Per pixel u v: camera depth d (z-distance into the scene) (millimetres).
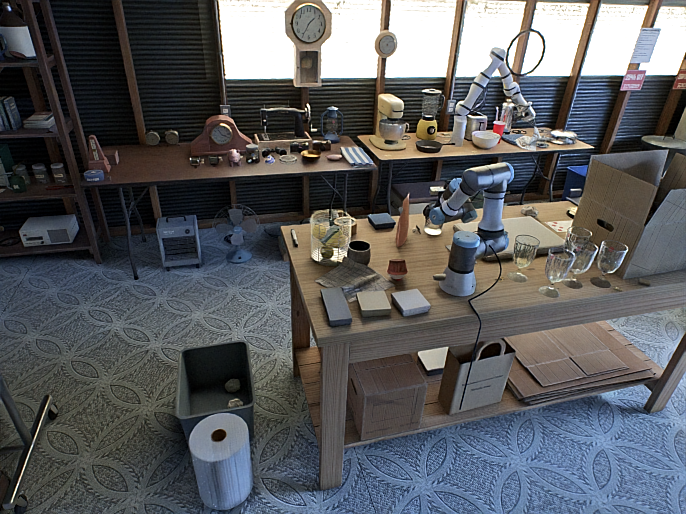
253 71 3334
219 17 3026
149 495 1802
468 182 1447
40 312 2758
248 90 3391
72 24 2913
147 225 3687
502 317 1532
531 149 3498
